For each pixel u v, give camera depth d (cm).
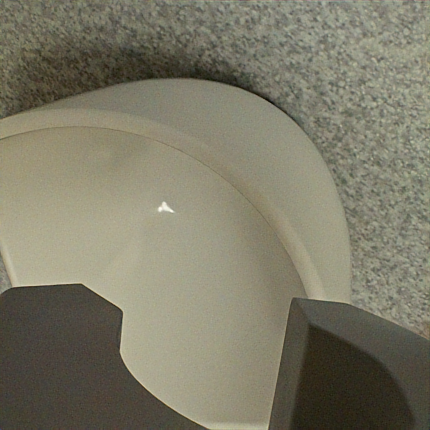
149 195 34.3
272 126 26.8
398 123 28.7
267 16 28.7
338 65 28.5
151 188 34.2
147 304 34.6
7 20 35.1
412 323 34.1
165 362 33.9
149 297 34.6
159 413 11.6
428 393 12.9
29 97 37.5
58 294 16.6
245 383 32.2
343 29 27.5
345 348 15.0
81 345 13.4
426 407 12.5
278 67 29.8
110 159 32.8
